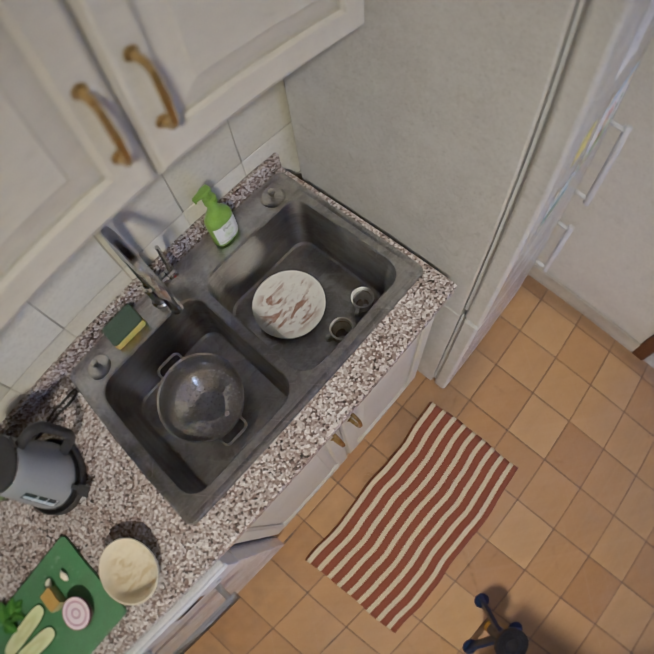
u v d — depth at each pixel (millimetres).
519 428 1748
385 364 977
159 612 792
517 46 527
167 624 835
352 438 1423
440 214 963
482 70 602
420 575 1545
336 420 936
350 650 1453
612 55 446
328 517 1676
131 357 1042
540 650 1372
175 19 393
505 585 1500
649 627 1344
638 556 1466
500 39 537
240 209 1179
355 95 856
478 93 643
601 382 1785
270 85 561
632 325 1719
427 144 822
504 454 1712
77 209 451
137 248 1017
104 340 1055
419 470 1714
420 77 702
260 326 1197
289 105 1049
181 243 1106
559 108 555
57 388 1016
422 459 1730
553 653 1360
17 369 905
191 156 975
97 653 754
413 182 946
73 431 890
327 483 1731
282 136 1181
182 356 1204
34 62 311
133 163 472
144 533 864
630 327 1737
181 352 1191
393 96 784
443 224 983
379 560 1586
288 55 547
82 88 358
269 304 1236
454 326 1317
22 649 742
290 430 935
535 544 1551
